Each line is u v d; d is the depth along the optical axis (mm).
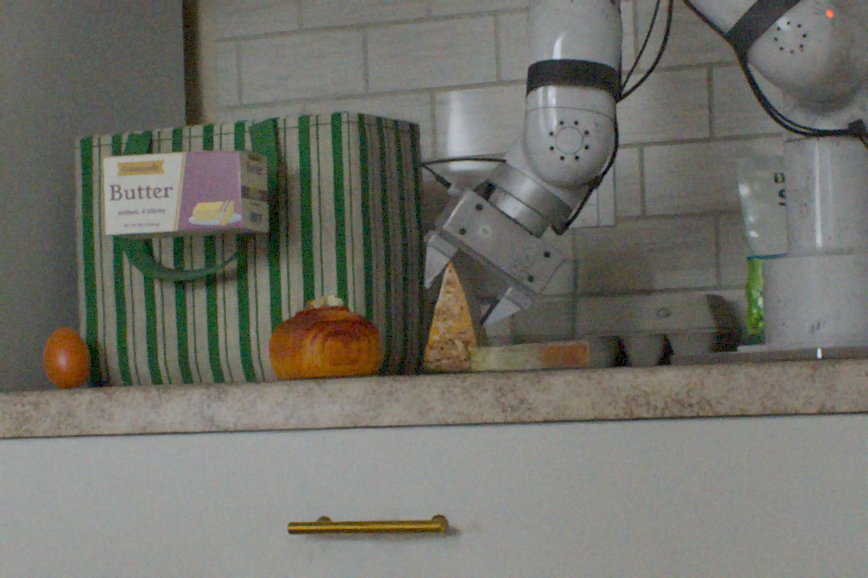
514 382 1673
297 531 1702
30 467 1831
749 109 2257
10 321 2084
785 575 1602
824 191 1823
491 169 2357
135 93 2333
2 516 1839
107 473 1805
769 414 1630
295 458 1745
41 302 2137
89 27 2250
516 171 1922
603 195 2305
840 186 1821
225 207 1900
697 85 2278
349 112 2010
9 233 2090
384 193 2046
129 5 2331
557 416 1660
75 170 2142
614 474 1650
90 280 2122
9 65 2105
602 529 1652
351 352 1808
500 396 1677
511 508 1679
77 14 2229
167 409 1779
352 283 2003
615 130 1933
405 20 2399
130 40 2329
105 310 2114
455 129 2373
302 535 1741
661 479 1637
